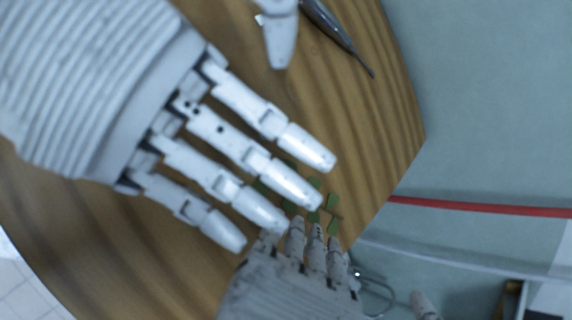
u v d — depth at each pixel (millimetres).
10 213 93
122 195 158
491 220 445
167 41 66
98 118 58
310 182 273
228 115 216
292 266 121
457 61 362
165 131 90
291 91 260
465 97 387
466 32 314
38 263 104
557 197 269
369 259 1024
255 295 72
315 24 286
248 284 81
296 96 264
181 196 101
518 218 372
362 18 357
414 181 613
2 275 399
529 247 358
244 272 90
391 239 824
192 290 189
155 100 76
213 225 104
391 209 746
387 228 811
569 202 243
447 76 397
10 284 416
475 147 417
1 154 90
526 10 196
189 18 188
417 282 818
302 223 186
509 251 417
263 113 107
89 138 58
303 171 269
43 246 110
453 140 458
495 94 327
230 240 103
